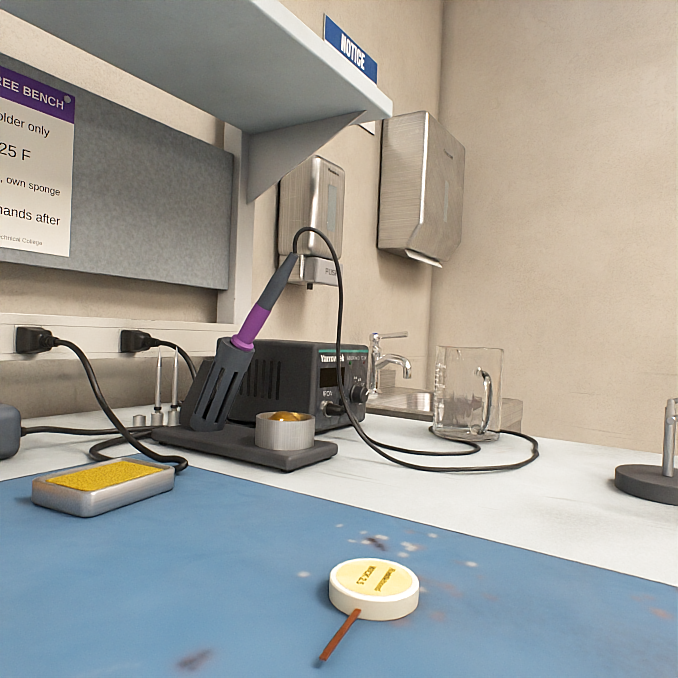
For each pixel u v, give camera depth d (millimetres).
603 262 1429
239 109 763
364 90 699
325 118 782
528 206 1536
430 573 262
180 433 509
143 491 349
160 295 802
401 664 189
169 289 816
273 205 1017
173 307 824
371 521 330
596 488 434
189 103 750
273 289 486
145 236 720
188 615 214
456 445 581
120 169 683
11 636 195
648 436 1368
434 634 208
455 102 1659
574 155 1472
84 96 638
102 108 658
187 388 855
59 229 617
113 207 677
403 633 208
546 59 1515
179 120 818
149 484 353
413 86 1521
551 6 1510
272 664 185
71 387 689
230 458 481
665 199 1355
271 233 1016
